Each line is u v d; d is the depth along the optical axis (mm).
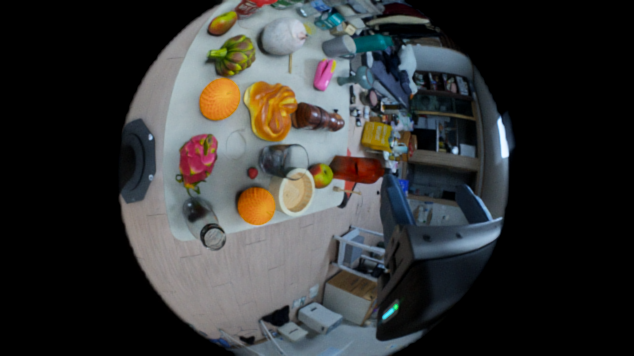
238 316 1139
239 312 1153
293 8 397
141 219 595
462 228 62
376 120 2332
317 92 548
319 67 515
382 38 457
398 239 76
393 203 107
